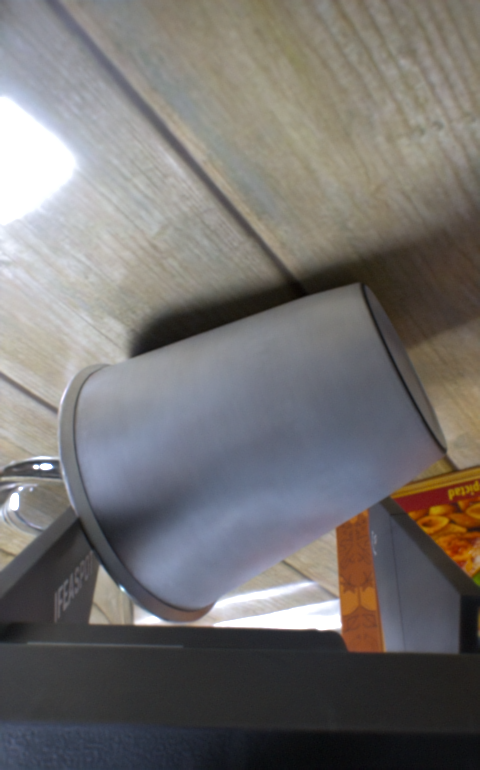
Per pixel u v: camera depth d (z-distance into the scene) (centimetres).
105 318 18.2
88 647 8.7
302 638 9.9
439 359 18.9
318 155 14.0
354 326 14.1
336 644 9.7
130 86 13.0
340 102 13.1
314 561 30.0
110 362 19.7
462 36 12.0
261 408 14.0
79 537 14.6
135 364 16.4
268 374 14.2
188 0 11.8
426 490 23.6
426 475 23.8
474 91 12.8
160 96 13.2
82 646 8.7
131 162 14.4
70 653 8.5
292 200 14.9
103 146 14.1
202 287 17.1
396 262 16.2
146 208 15.3
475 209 14.9
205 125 13.6
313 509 14.6
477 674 8.2
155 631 10.0
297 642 9.8
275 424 13.9
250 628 10.2
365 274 16.5
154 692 7.6
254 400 14.1
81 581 14.9
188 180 14.7
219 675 8.0
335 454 13.9
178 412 14.6
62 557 13.2
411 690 7.8
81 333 18.7
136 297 17.5
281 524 14.6
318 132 13.6
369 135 13.6
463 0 11.6
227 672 8.1
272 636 9.9
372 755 7.0
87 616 15.5
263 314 15.8
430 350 18.6
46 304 17.9
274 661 8.4
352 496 14.6
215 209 15.2
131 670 8.1
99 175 14.7
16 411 21.9
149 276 16.9
